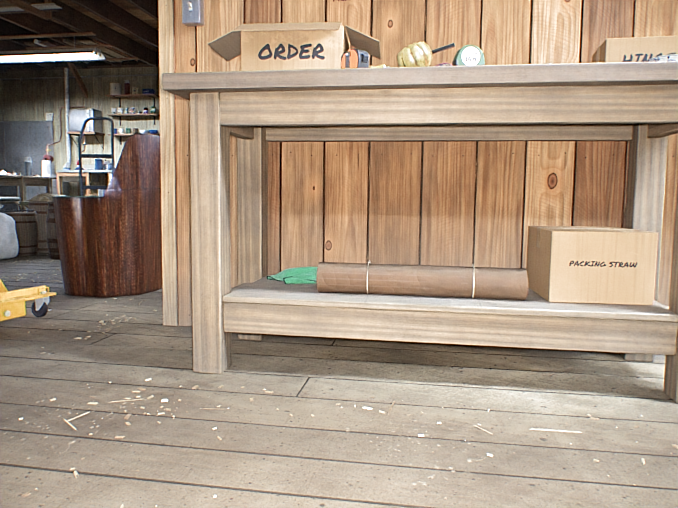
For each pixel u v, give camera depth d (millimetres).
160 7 2100
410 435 1221
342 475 1040
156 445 1154
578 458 1118
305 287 1776
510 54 1929
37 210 4894
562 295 1564
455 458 1113
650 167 1742
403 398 1448
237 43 1743
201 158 1570
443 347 1953
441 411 1361
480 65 1382
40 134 9528
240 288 1741
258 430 1236
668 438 1216
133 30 7272
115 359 1755
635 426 1274
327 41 1609
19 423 1253
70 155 9440
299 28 1521
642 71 1321
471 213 1998
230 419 1296
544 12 1899
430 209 2020
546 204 1954
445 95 1448
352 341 2020
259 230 1966
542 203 1956
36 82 9498
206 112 1556
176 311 2199
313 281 1845
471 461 1101
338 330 1571
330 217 2082
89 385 1513
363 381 1579
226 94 1542
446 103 1449
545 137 1832
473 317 1507
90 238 2759
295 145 2080
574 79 1347
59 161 9558
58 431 1214
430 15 1961
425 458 1112
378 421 1295
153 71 9141
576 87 1395
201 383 1544
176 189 2162
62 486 985
